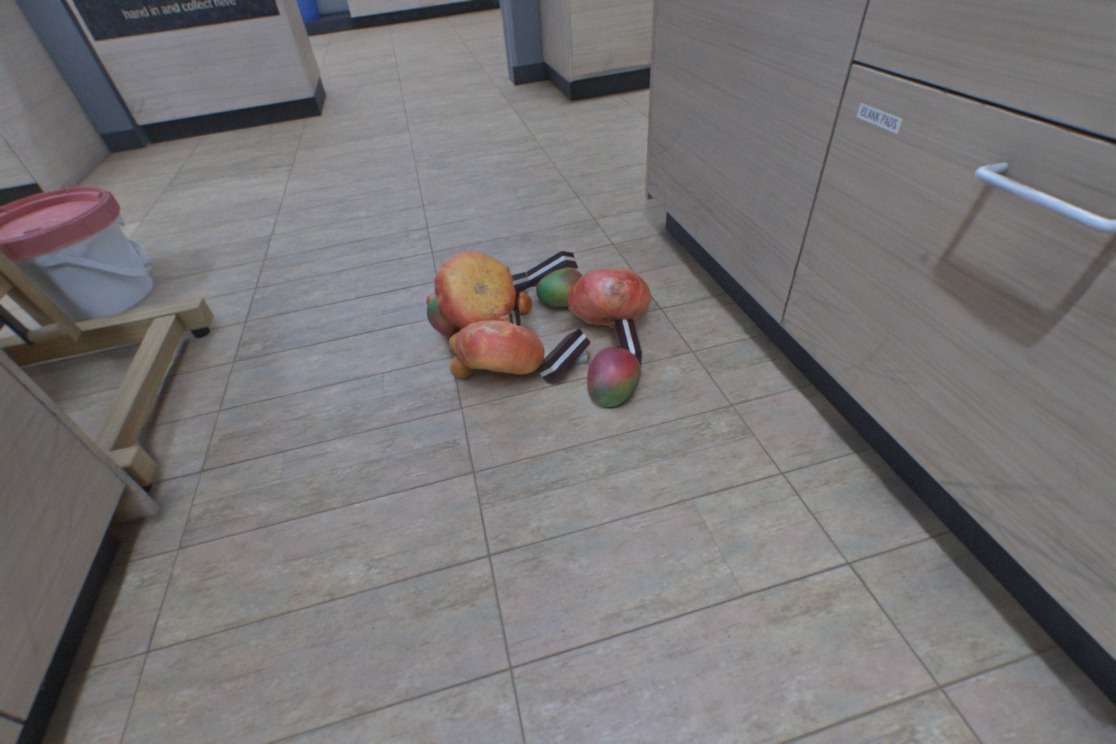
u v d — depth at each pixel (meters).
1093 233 0.482
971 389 0.637
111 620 0.804
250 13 2.392
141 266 1.525
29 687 0.638
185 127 2.637
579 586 0.779
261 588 0.821
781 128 0.863
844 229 0.779
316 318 1.363
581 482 0.915
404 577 0.814
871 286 0.753
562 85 2.633
